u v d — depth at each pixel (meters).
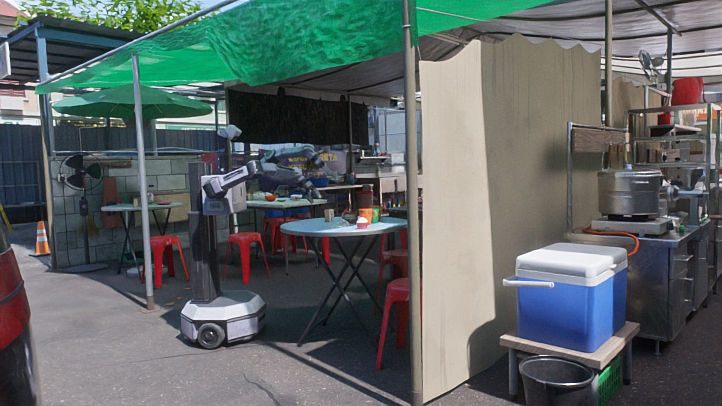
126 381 2.604
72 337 3.326
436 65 2.185
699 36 5.748
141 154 3.820
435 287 2.236
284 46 2.542
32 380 0.977
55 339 3.296
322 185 7.887
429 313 2.211
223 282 4.800
